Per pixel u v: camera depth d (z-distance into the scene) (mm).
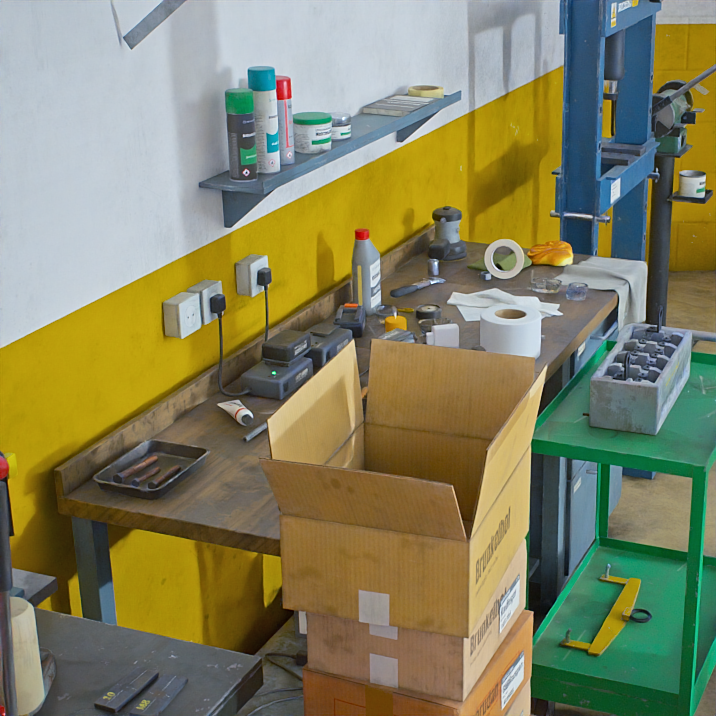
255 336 3671
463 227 4948
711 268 7305
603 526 4151
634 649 3666
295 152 3605
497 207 5243
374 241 4276
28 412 2846
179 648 2367
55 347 2899
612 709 3514
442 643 2244
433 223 4604
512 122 5271
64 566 3030
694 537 3270
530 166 5531
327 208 3956
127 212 3070
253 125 3296
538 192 5665
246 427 3248
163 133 3158
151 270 3186
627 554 4128
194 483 2981
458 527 2076
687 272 7269
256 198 3391
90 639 2389
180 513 2856
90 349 3012
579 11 4607
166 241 3227
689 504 4870
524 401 2231
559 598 3847
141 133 3079
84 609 3008
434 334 3686
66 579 3043
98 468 3014
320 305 3888
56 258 2864
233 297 3540
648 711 3480
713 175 7127
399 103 4108
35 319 2827
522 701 2572
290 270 3801
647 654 3645
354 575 2177
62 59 2797
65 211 2870
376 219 4268
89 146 2915
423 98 4180
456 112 4746
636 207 5403
